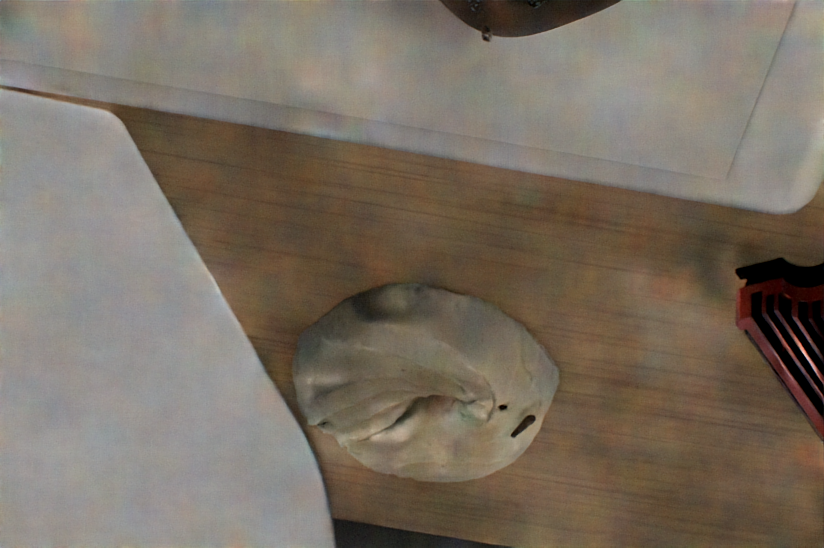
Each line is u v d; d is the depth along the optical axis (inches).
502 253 12.06
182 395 2.74
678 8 9.01
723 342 12.56
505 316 12.56
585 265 12.06
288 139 11.40
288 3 9.30
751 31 9.07
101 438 2.55
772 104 9.50
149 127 11.46
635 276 12.09
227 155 11.59
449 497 14.66
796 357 11.90
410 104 9.80
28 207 2.95
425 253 12.16
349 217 11.95
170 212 3.18
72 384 2.62
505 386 12.57
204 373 2.82
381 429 13.00
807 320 11.73
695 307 12.28
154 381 2.74
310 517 2.66
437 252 12.13
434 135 10.01
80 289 2.83
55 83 10.03
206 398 2.77
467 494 14.58
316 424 13.20
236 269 12.55
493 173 11.43
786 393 12.96
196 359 2.85
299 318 12.92
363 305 12.49
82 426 2.55
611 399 13.27
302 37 9.49
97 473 2.48
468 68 9.53
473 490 14.52
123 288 2.90
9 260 2.80
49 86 10.08
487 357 12.43
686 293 12.17
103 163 3.20
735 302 12.18
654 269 12.01
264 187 11.81
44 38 9.72
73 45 9.73
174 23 9.51
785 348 12.07
